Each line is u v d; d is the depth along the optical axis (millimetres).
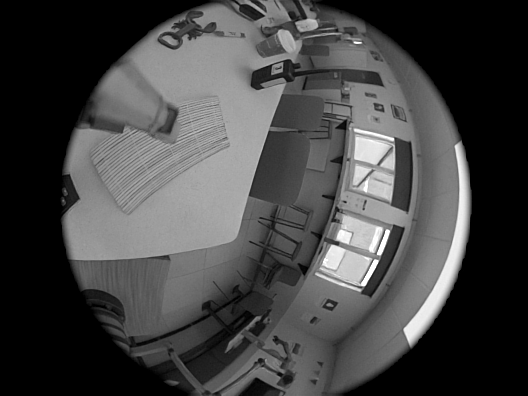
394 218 1144
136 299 170
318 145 1856
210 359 611
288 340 1316
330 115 1699
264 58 191
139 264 208
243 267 1890
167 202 163
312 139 1918
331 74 1384
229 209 301
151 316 206
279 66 151
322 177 1882
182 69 86
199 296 1126
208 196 237
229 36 88
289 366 707
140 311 168
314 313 1583
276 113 699
